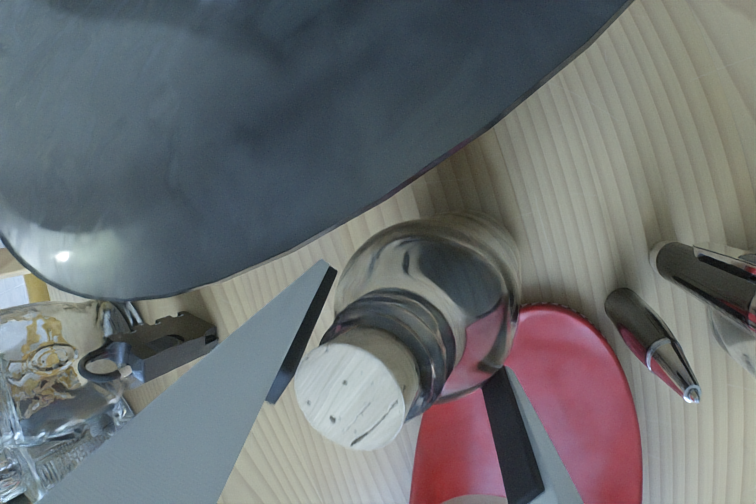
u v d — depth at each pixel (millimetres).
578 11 59
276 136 85
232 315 184
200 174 96
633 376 120
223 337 188
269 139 85
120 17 144
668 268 95
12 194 150
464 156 136
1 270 330
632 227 116
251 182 88
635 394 120
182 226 98
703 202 106
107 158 122
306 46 85
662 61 105
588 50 114
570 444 125
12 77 168
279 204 86
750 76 93
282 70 88
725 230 103
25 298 1838
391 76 73
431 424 136
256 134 88
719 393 107
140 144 113
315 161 81
